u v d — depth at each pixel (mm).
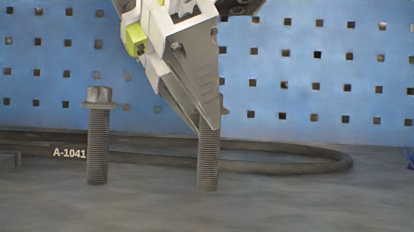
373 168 671
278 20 868
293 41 868
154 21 474
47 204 442
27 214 411
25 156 640
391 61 863
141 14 509
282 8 866
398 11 857
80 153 628
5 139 755
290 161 694
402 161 732
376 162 715
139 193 494
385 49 862
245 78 876
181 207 455
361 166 681
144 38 514
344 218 443
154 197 483
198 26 473
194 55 477
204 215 434
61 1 883
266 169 605
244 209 458
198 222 415
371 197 519
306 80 871
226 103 880
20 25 888
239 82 877
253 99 877
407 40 859
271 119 878
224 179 570
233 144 762
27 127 886
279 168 605
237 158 697
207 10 476
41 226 385
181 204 464
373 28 861
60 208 433
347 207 479
